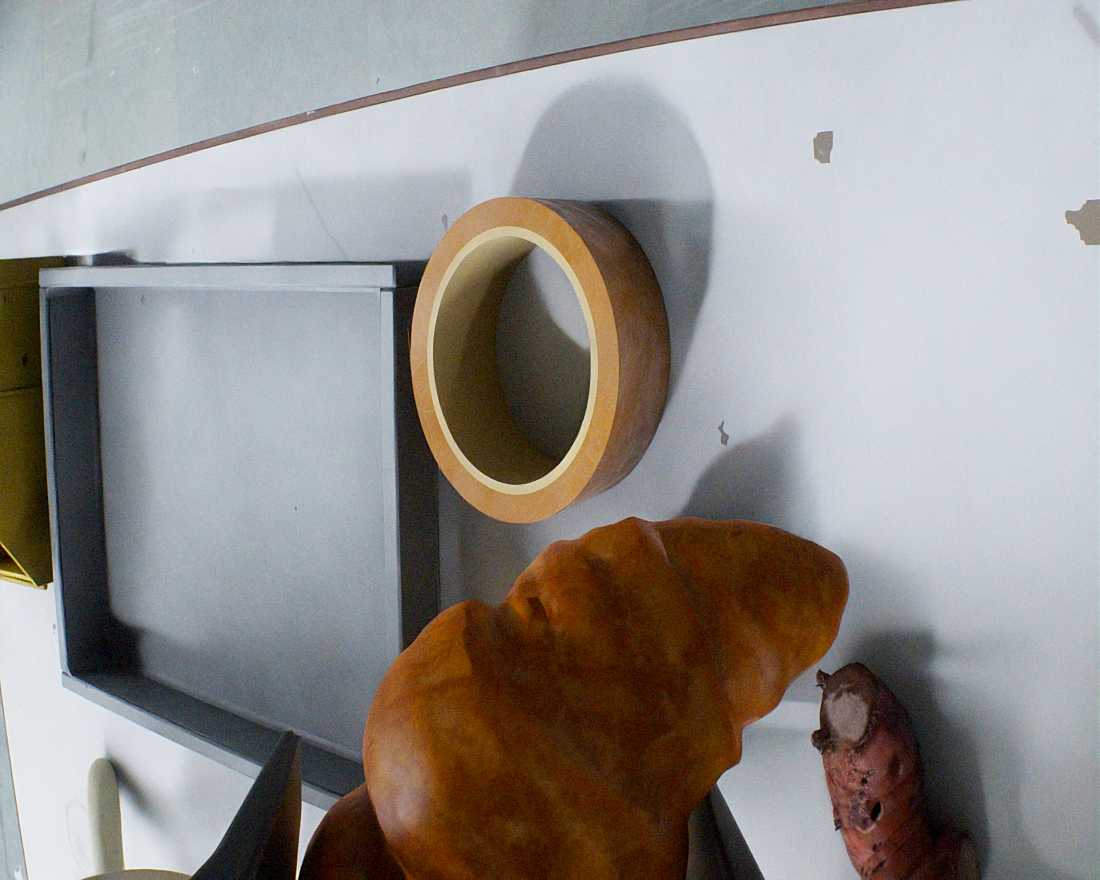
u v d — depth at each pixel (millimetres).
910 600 386
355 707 538
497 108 464
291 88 1546
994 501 366
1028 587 361
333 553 536
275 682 570
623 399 397
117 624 649
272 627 567
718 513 426
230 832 137
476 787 133
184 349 586
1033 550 359
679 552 151
